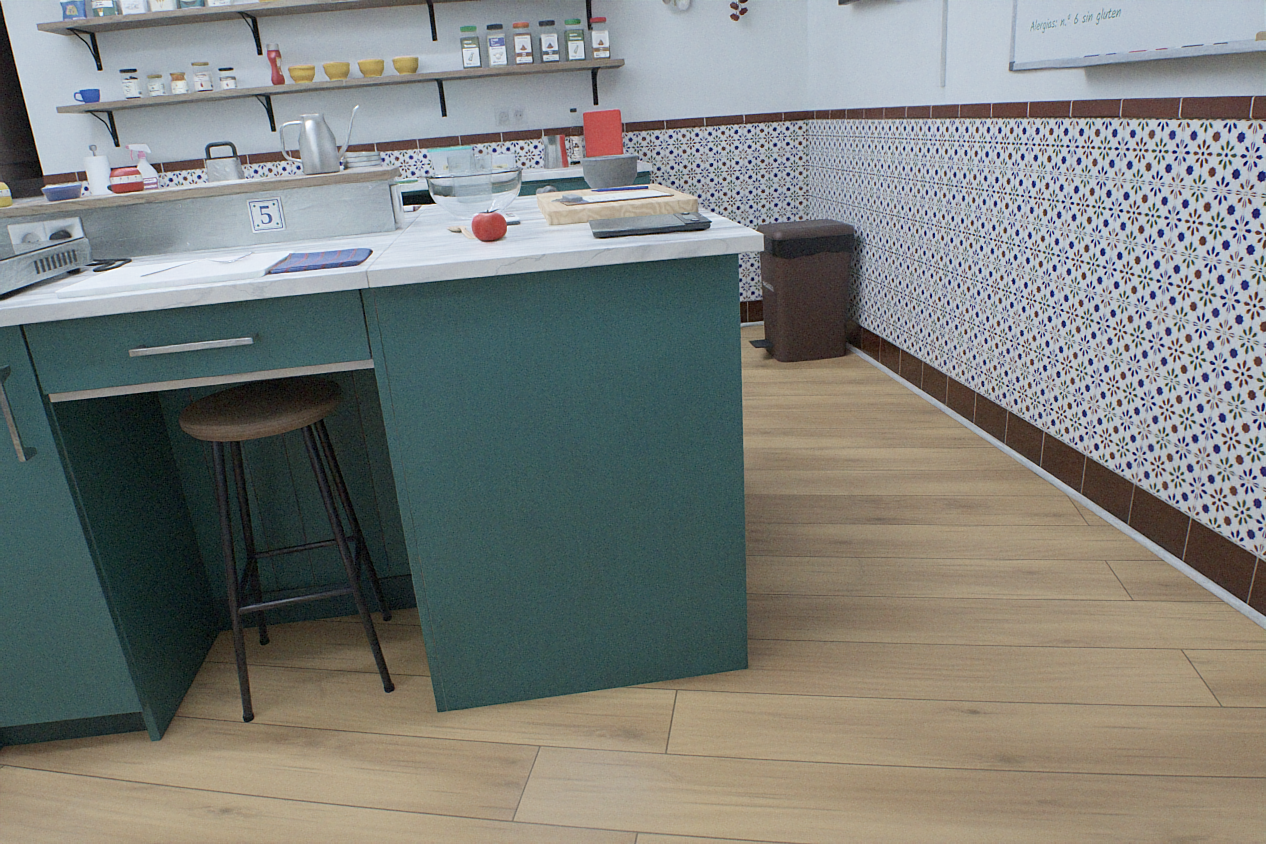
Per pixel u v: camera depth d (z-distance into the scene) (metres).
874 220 3.537
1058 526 2.214
